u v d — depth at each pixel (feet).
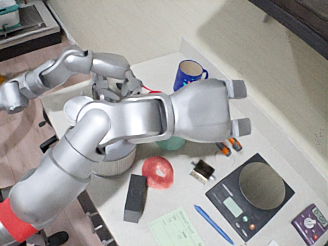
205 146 2.509
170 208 2.072
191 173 2.259
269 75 2.427
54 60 1.705
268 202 2.125
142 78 2.933
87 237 4.475
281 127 2.531
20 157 5.156
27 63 6.872
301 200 2.313
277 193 2.193
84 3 5.584
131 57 4.682
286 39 2.114
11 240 1.028
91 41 6.108
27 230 1.020
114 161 1.955
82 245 4.369
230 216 2.051
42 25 7.335
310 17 1.159
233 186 2.192
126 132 0.962
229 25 2.580
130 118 0.956
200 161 2.280
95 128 0.961
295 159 2.467
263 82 2.522
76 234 4.467
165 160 2.243
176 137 2.238
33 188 0.963
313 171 2.326
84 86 2.712
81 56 1.718
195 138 1.074
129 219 1.886
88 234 4.512
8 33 6.881
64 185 0.977
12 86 1.786
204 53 3.070
